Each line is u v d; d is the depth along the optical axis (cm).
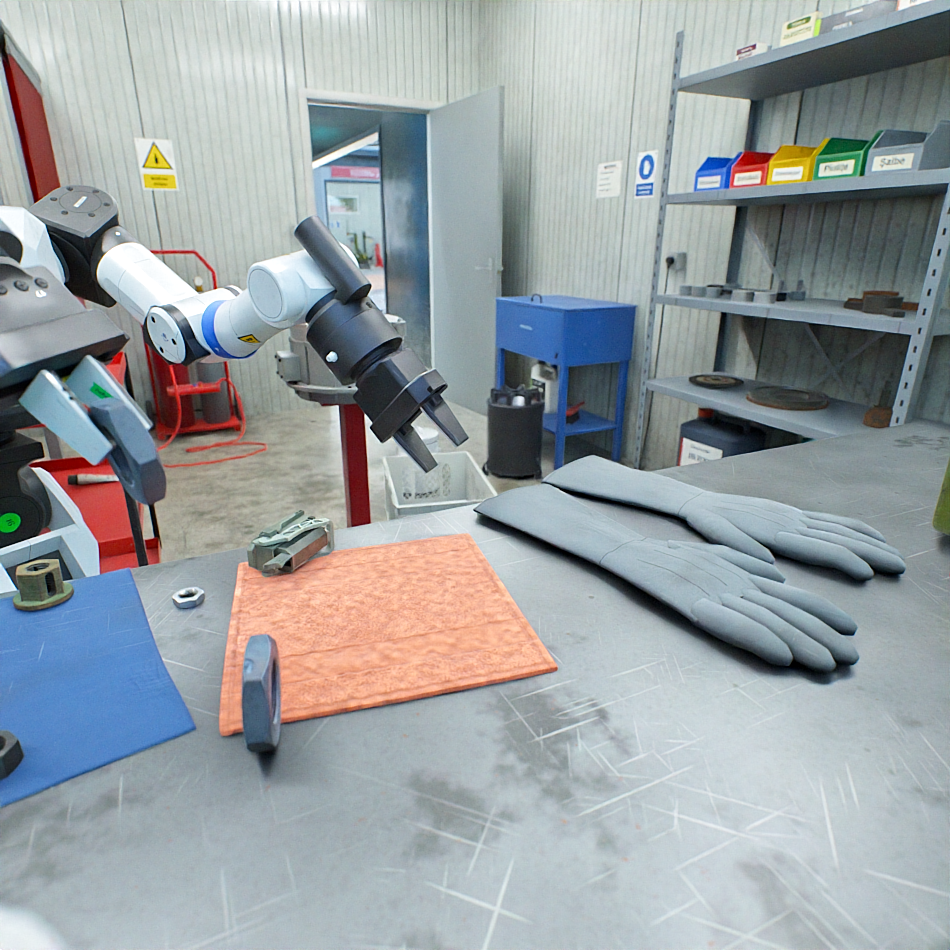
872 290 214.8
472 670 48.3
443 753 41.0
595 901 31.9
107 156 376.1
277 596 58.4
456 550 67.0
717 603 54.0
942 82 198.7
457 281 452.4
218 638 52.9
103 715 44.3
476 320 439.3
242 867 33.7
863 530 67.1
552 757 40.7
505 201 445.8
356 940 30.2
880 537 66.6
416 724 43.5
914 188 178.6
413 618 55.0
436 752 41.1
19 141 278.0
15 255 42.2
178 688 47.0
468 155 412.6
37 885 32.8
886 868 33.7
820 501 80.6
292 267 68.3
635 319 341.4
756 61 204.1
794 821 36.3
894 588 60.5
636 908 31.6
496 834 35.5
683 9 283.6
